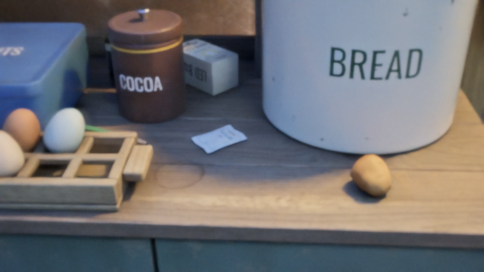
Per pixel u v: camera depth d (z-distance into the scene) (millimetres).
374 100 666
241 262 639
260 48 888
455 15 641
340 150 708
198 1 1020
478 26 931
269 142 740
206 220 603
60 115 655
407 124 688
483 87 983
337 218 603
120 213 616
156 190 652
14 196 615
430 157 703
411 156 705
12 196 615
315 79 677
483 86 982
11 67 746
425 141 715
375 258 623
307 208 618
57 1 1037
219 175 676
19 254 655
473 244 587
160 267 651
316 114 698
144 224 603
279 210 616
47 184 605
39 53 787
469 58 959
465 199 628
